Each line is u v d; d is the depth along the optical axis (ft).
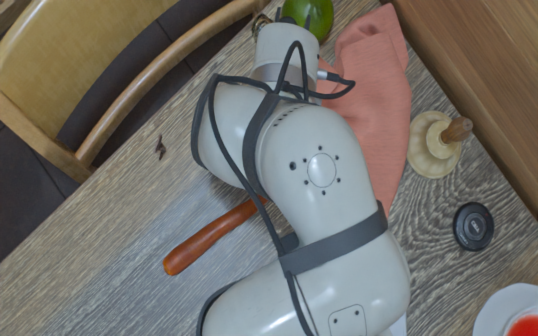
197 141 2.386
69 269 3.206
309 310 1.746
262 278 1.806
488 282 3.291
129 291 3.212
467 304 3.279
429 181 3.313
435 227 3.298
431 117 3.282
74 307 3.195
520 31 2.515
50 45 3.037
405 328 3.224
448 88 3.409
